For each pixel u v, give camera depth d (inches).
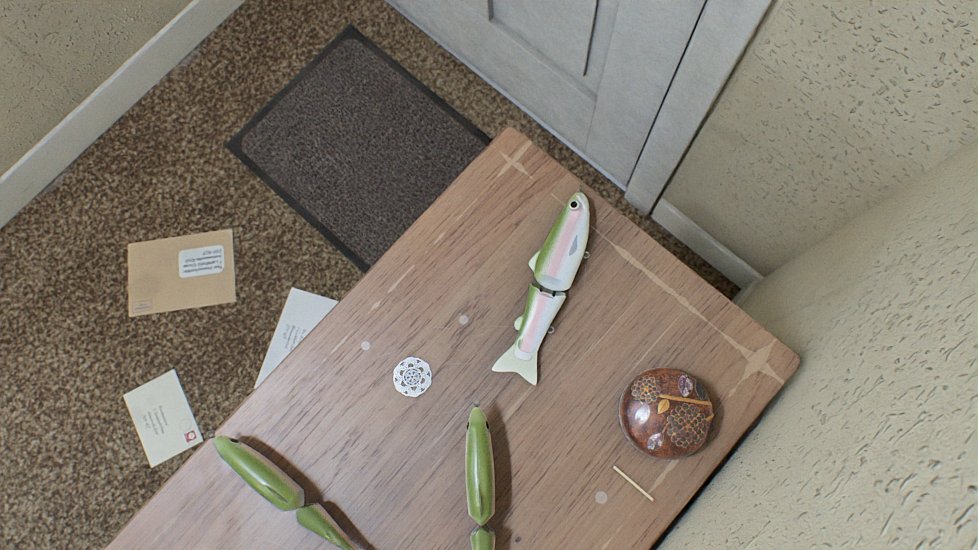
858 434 16.34
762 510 17.91
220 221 59.50
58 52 53.52
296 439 23.80
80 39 54.25
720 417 23.29
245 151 60.56
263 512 23.28
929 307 18.55
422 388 24.00
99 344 57.43
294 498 21.95
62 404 56.39
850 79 30.33
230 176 60.45
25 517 54.39
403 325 24.56
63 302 58.46
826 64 30.65
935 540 10.87
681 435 21.80
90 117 59.78
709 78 36.64
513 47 52.51
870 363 19.19
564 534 22.65
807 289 34.56
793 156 37.66
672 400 22.01
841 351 22.25
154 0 57.18
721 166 43.90
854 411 17.60
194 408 55.78
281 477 22.26
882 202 34.80
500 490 23.08
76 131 59.63
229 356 56.66
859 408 17.47
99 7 53.65
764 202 43.58
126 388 56.44
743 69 34.97
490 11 51.13
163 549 23.15
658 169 49.33
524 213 25.33
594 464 23.13
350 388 24.12
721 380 23.58
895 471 13.56
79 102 58.25
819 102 32.88
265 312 57.39
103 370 56.89
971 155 26.73
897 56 27.59
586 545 22.54
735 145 40.89
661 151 46.88
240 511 23.32
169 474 54.64
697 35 34.57
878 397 16.96
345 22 63.54
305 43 63.22
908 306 20.02
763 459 20.87
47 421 56.11
